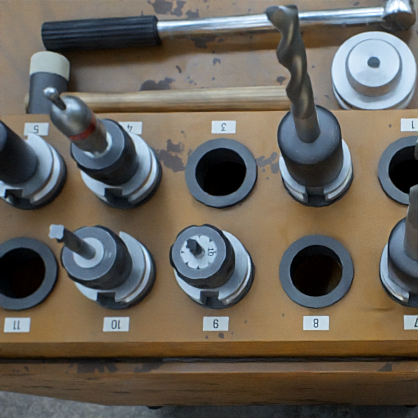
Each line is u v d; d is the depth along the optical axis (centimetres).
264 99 81.6
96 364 75.8
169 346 68.5
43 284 66.6
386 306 66.0
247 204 68.4
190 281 59.7
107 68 85.4
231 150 69.4
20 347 68.9
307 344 67.4
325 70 84.8
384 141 69.4
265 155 69.4
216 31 83.6
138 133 70.1
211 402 126.7
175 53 85.6
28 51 86.1
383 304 66.1
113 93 82.2
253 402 127.1
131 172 65.3
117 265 60.4
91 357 76.9
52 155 66.9
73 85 85.0
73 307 66.6
